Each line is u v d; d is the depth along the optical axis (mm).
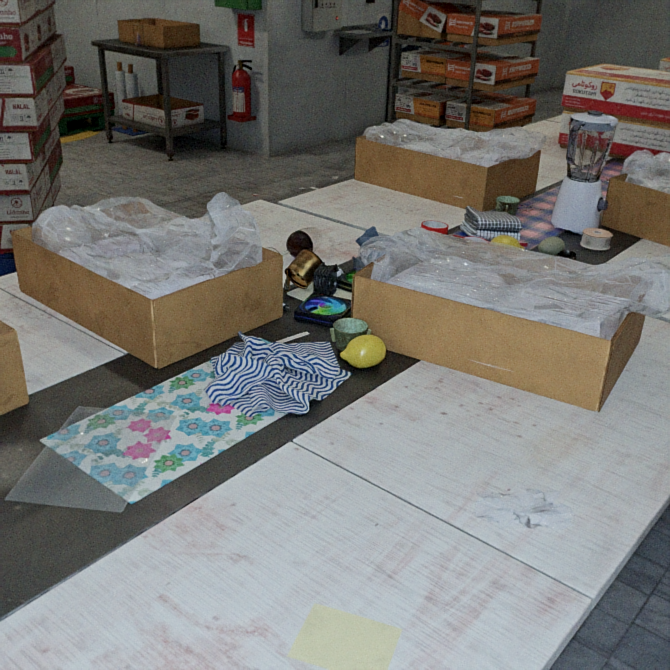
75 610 1100
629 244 2520
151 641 1057
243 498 1329
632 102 3387
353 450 1463
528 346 1630
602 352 1552
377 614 1111
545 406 1624
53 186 4917
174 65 7066
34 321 1896
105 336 1814
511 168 2800
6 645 1043
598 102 3481
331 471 1404
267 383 1652
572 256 2322
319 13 6430
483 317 1656
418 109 5728
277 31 6323
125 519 1273
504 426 1552
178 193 5702
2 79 3757
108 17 7434
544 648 1067
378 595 1143
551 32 9903
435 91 5479
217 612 1105
